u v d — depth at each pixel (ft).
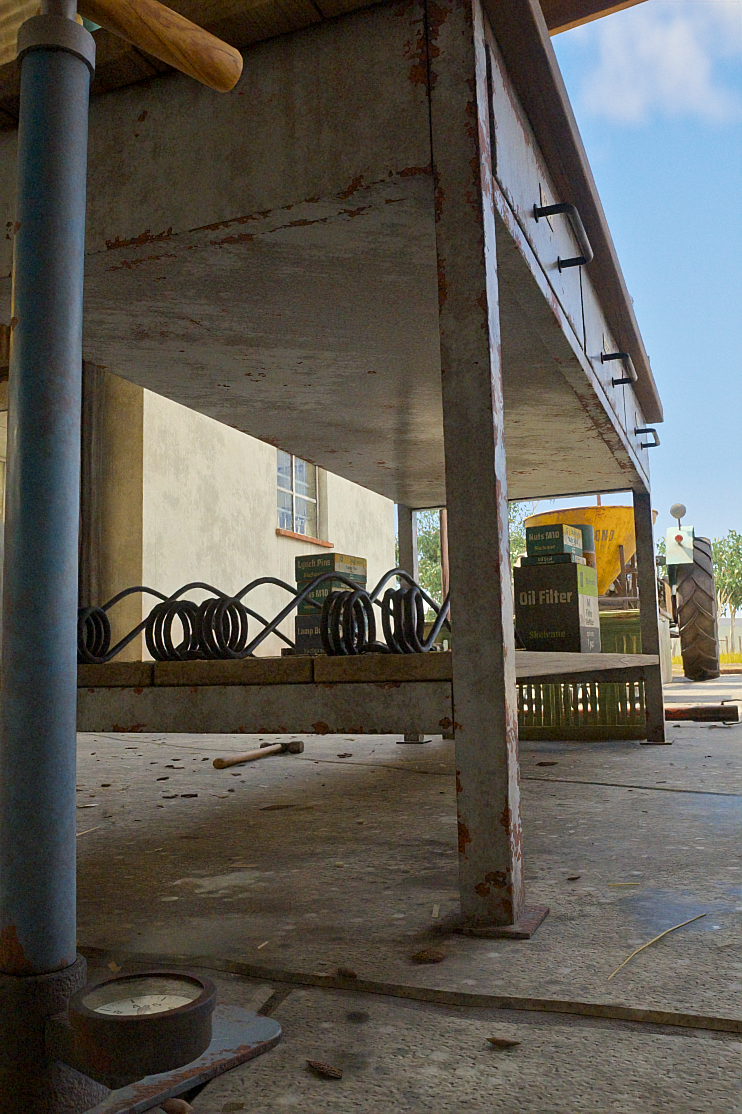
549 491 6.904
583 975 1.760
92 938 2.092
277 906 2.352
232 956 1.942
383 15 2.451
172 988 1.180
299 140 2.512
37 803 1.270
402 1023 1.548
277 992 1.757
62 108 1.405
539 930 2.073
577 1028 1.501
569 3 14.006
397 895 2.436
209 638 2.687
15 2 13.497
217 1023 1.517
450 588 2.211
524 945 1.965
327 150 2.474
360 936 2.069
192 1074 1.321
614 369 4.950
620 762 5.463
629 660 4.785
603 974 1.761
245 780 5.098
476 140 2.306
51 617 1.310
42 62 1.405
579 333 3.738
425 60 2.386
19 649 1.294
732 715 7.949
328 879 2.644
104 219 2.755
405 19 2.423
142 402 18.033
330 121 2.480
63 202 1.390
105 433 18.311
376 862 2.860
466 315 2.267
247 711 2.389
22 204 1.384
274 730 2.353
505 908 2.080
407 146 2.380
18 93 2.805
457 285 2.285
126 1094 1.258
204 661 2.480
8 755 1.281
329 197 2.468
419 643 2.524
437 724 2.187
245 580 21.338
